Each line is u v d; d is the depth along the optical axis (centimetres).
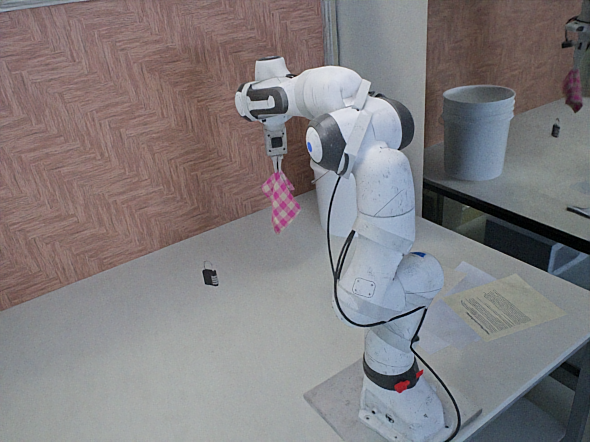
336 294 97.8
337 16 225.7
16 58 149.9
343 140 90.0
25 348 153.2
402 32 196.2
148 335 152.6
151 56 172.1
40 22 150.2
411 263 101.5
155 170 187.1
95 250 184.5
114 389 134.0
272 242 195.0
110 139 173.8
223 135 198.3
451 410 114.5
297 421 118.5
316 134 91.4
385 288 95.3
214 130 195.3
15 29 147.3
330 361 134.8
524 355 129.3
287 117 139.9
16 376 142.5
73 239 178.4
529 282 155.9
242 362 138.0
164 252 196.9
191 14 175.0
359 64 223.9
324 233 196.9
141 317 161.0
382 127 92.6
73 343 152.9
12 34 147.3
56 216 172.3
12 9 142.7
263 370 134.5
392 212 90.0
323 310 154.4
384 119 93.0
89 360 145.3
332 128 90.2
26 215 166.7
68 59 157.9
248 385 130.2
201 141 193.8
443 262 170.6
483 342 135.0
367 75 221.8
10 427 126.0
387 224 91.1
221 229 209.1
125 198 184.2
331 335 143.9
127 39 165.9
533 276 158.4
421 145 207.9
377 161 88.4
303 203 222.9
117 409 127.6
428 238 185.4
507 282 156.6
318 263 178.3
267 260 183.6
